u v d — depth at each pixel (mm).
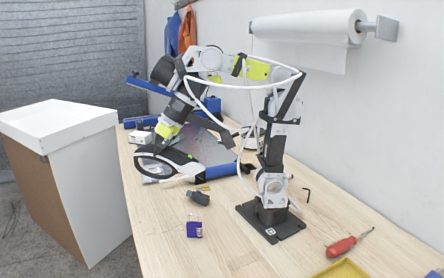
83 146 1266
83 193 1306
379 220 643
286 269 510
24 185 1521
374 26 535
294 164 993
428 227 553
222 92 1682
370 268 487
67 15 2019
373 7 613
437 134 515
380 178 692
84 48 2208
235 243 594
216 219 681
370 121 705
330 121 864
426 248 523
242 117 1478
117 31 2292
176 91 524
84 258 1349
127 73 2492
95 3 2094
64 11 1992
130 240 1690
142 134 1162
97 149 1361
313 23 683
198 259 542
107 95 2479
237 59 488
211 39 1716
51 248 1511
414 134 573
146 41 2519
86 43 2199
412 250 522
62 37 2072
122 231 1650
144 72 2555
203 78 512
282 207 624
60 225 1352
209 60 479
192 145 1161
